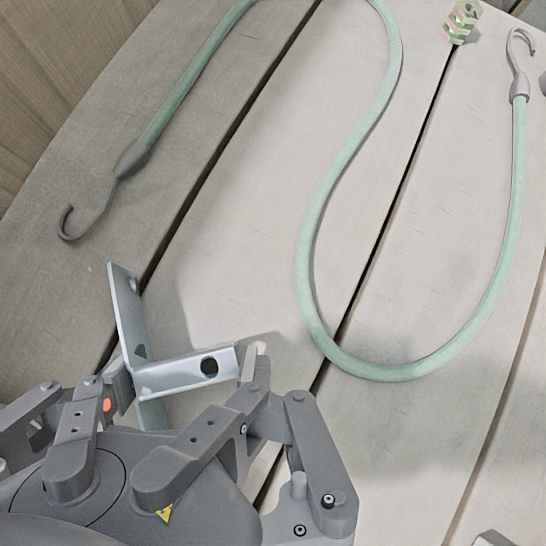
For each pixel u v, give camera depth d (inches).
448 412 7.54
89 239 7.91
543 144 9.03
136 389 5.94
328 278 7.99
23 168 9.37
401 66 9.23
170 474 3.12
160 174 8.28
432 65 9.31
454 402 7.59
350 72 9.09
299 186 8.37
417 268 8.13
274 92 8.84
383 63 9.22
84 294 7.67
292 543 2.96
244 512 3.06
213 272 7.90
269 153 8.49
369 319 7.86
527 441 7.47
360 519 7.02
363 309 7.89
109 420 5.36
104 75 8.77
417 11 9.72
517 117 8.73
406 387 7.61
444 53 9.44
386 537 6.96
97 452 3.76
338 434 7.36
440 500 7.15
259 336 7.69
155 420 6.50
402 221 8.33
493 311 8.02
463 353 7.80
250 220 8.16
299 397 4.84
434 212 8.42
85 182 8.16
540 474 7.33
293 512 3.29
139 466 3.20
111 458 3.68
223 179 8.32
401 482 7.21
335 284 7.97
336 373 7.61
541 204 8.65
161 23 9.18
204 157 8.40
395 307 7.93
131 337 6.50
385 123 8.82
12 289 7.59
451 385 7.66
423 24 9.62
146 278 8.16
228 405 4.75
